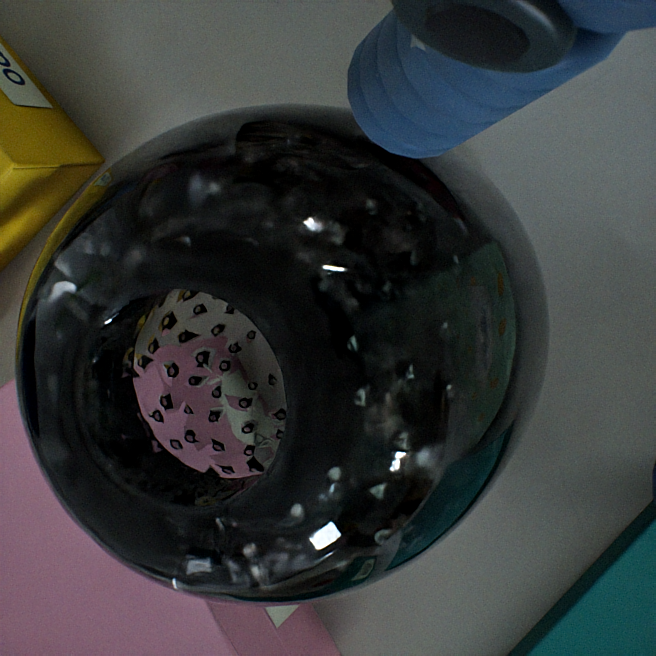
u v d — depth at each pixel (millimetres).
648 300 307
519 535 326
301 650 329
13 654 316
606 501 317
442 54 101
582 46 100
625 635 297
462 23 93
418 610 338
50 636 312
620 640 297
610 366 312
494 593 330
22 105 330
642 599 294
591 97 304
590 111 304
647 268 305
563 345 315
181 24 335
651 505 308
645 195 303
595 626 299
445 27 95
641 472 313
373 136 131
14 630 315
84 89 347
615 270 308
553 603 326
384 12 317
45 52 349
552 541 323
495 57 97
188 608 298
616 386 312
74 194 353
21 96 332
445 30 95
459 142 127
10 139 303
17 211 331
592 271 310
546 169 310
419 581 337
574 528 321
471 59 100
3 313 366
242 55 331
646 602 294
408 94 118
